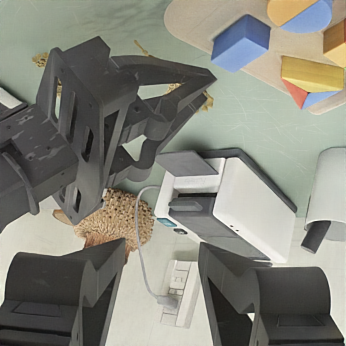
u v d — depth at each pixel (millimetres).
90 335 156
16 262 124
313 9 340
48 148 283
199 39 445
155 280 969
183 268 913
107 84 235
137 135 291
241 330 163
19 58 589
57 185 291
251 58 415
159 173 812
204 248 189
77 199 351
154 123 282
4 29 536
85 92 234
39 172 272
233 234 678
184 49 496
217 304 172
